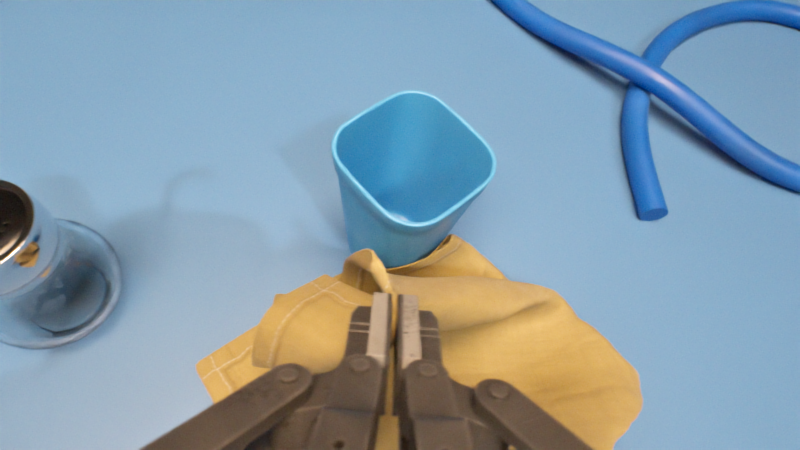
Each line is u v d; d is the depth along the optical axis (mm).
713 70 421
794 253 338
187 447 104
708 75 417
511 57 398
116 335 260
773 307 316
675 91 355
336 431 104
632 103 367
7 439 232
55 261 210
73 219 288
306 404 124
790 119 403
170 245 287
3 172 297
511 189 336
